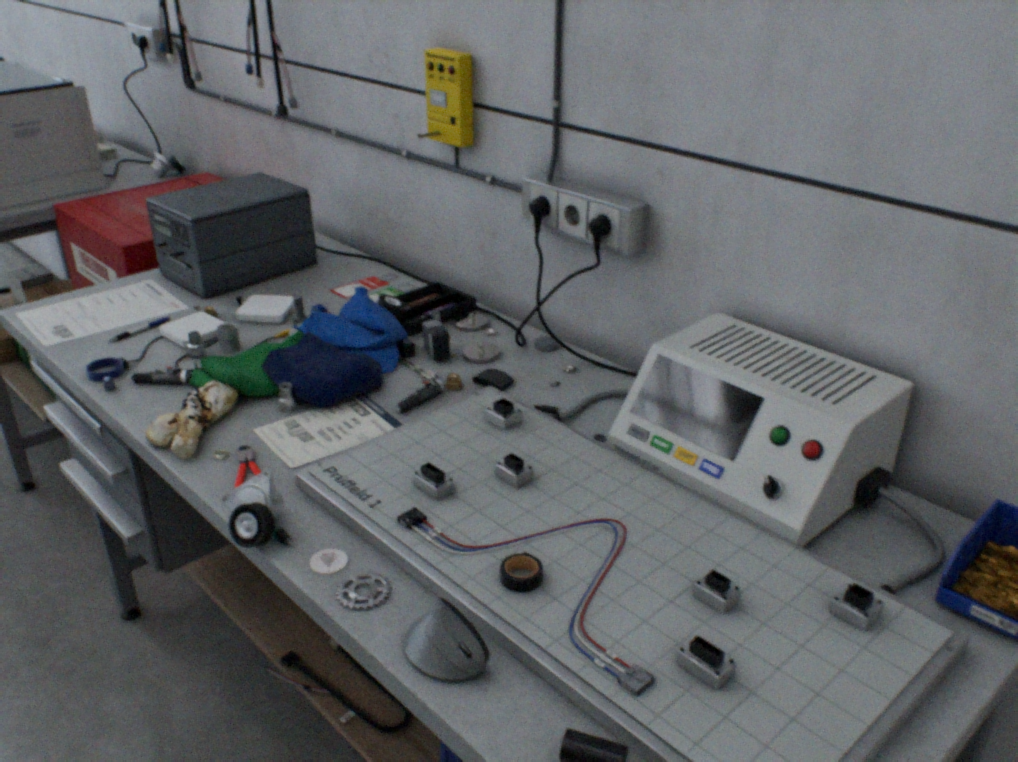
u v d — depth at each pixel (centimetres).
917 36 117.8
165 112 293.1
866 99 125.3
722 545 121.9
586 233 166.1
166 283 210.5
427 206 206.9
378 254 228.4
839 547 125.8
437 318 184.1
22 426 325.2
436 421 150.4
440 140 190.2
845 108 127.9
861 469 129.2
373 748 179.1
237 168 269.1
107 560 230.3
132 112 312.6
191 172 293.5
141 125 310.6
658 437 137.9
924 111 120.2
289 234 211.4
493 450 142.6
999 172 115.9
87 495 197.3
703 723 96.1
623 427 142.2
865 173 128.9
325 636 205.8
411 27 190.6
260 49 237.6
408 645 108.3
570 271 179.5
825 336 142.3
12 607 243.6
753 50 135.3
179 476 141.9
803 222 138.6
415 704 104.4
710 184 148.7
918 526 129.7
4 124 252.7
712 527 125.3
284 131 242.3
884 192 127.8
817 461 122.9
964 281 123.7
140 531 185.5
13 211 257.7
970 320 124.8
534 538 123.2
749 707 98.0
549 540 123.0
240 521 125.2
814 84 130.1
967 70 114.7
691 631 107.9
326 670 196.9
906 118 122.2
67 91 260.7
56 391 186.8
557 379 168.7
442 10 181.9
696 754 92.7
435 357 174.0
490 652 109.0
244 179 217.9
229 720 210.3
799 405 126.5
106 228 232.3
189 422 149.2
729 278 152.0
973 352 125.9
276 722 209.7
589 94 161.2
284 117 238.0
